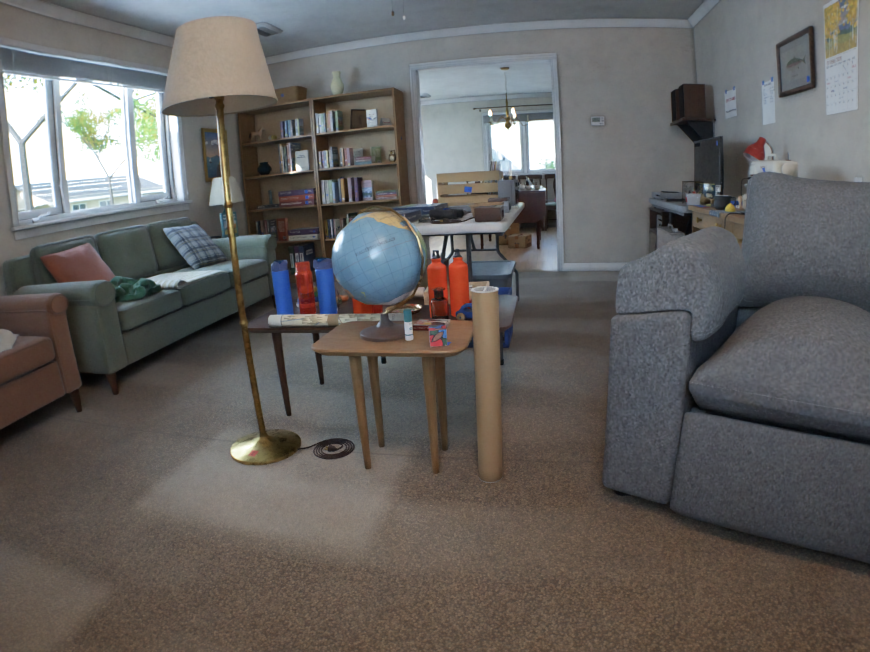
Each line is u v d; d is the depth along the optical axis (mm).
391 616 1120
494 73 7075
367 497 1616
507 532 1406
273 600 1169
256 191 5479
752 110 3158
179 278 3274
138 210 3760
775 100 2757
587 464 1719
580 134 4789
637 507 1455
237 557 1328
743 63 3191
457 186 3732
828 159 2203
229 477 1748
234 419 2223
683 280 1227
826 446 1033
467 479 1689
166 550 1340
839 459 1010
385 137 5146
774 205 1524
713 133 4081
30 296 2166
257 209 5360
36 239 2806
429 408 1666
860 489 976
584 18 4418
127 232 3402
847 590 975
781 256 1496
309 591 1204
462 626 1079
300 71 5141
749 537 1241
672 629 991
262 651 1005
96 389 2633
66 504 1530
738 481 1179
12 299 2186
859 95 1842
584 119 4742
